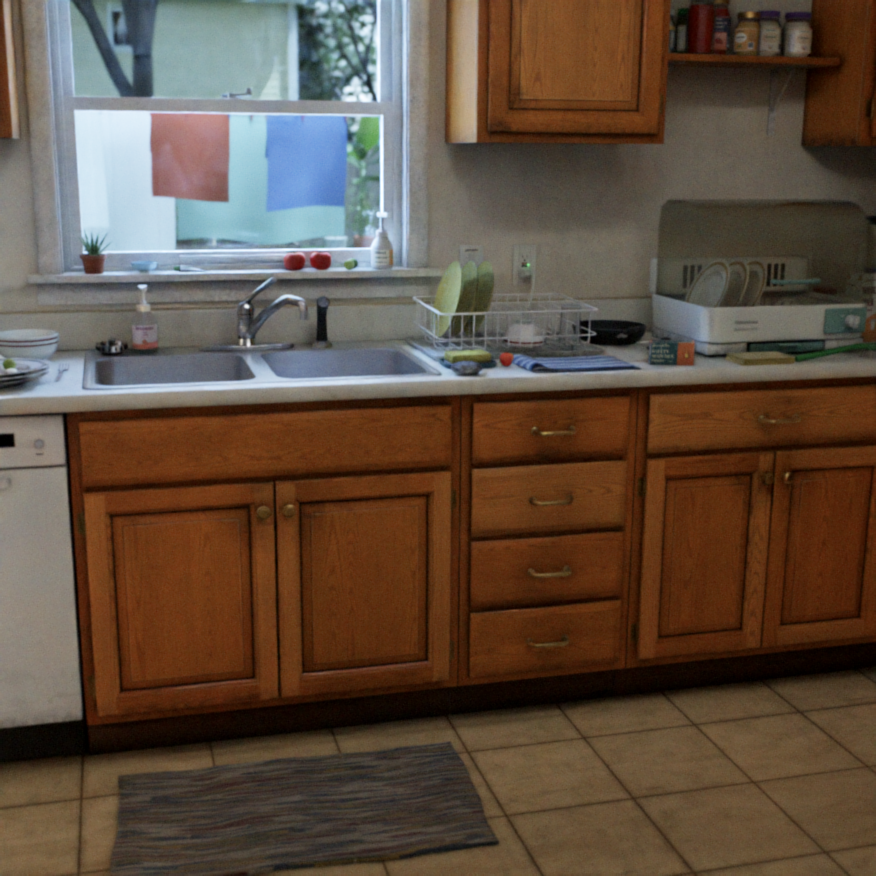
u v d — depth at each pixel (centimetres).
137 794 277.5
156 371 316.6
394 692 306.5
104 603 280.2
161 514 280.0
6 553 272.6
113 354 317.4
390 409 287.7
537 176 348.7
